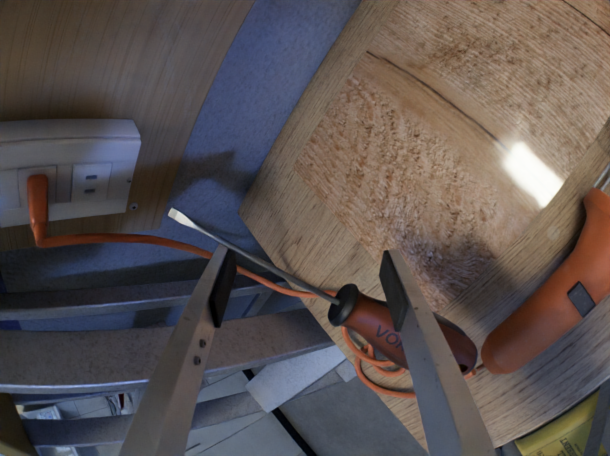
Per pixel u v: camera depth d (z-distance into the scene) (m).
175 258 0.410
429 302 0.263
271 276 0.444
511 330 0.170
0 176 0.125
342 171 0.308
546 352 0.193
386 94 0.267
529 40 0.173
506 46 0.187
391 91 0.263
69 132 0.159
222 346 0.295
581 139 0.162
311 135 0.329
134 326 0.466
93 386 0.190
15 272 0.221
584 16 0.130
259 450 1.472
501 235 0.217
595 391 0.669
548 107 0.176
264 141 0.356
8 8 0.077
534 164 0.193
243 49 0.243
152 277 0.405
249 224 0.409
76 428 0.362
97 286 0.336
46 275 0.260
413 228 0.267
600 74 0.137
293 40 0.266
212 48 0.210
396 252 0.117
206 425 0.527
